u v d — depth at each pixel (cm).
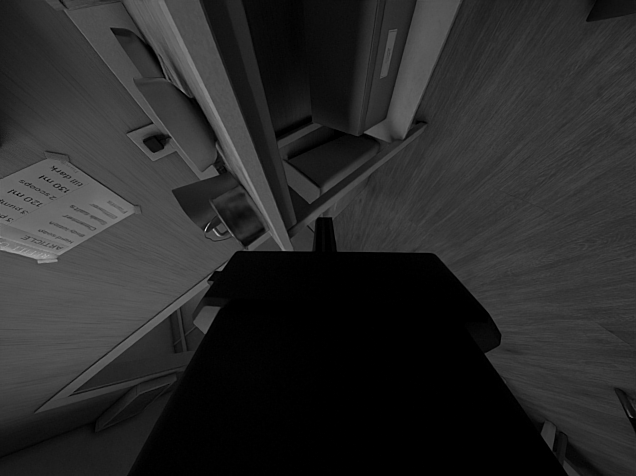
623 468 67.8
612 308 47.4
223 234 42.9
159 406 129.8
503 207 57.8
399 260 5.2
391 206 103.5
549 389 80.1
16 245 35.1
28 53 24.2
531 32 34.9
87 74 29.8
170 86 15.1
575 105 35.5
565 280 53.8
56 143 31.8
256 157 17.1
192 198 32.8
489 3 37.2
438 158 66.7
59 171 34.2
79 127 32.9
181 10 8.3
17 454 64.6
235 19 11.8
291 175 77.4
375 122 53.1
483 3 37.9
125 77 33.0
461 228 74.8
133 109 37.1
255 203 27.5
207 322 5.2
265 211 23.2
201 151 18.3
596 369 58.8
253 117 17.2
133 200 47.6
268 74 53.1
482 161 55.8
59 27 24.9
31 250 37.5
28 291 41.2
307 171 70.1
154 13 10.0
